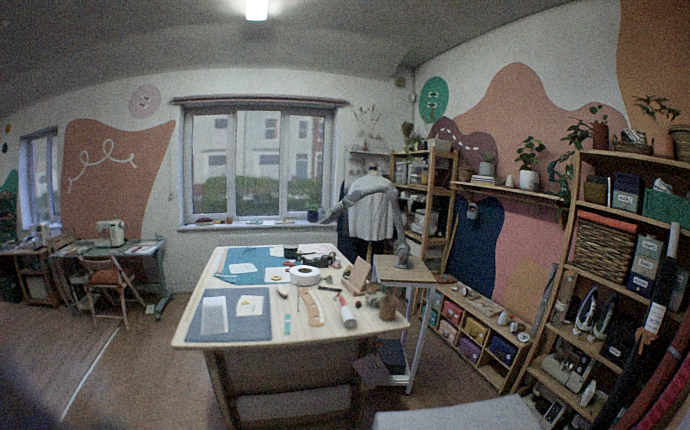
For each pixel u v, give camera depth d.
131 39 1.681
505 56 1.606
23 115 1.679
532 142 1.575
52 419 0.085
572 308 1.183
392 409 1.534
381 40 2.305
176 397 1.456
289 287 1.308
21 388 0.067
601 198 0.889
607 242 0.864
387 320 1.023
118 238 2.252
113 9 1.107
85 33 1.239
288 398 1.148
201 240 2.919
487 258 2.158
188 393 1.519
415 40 2.207
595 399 0.860
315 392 1.194
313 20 1.963
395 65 2.699
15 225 2.015
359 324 1.003
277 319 1.013
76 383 1.236
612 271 0.836
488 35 1.701
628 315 0.814
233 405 1.088
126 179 2.487
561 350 1.150
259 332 0.911
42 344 1.442
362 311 1.103
